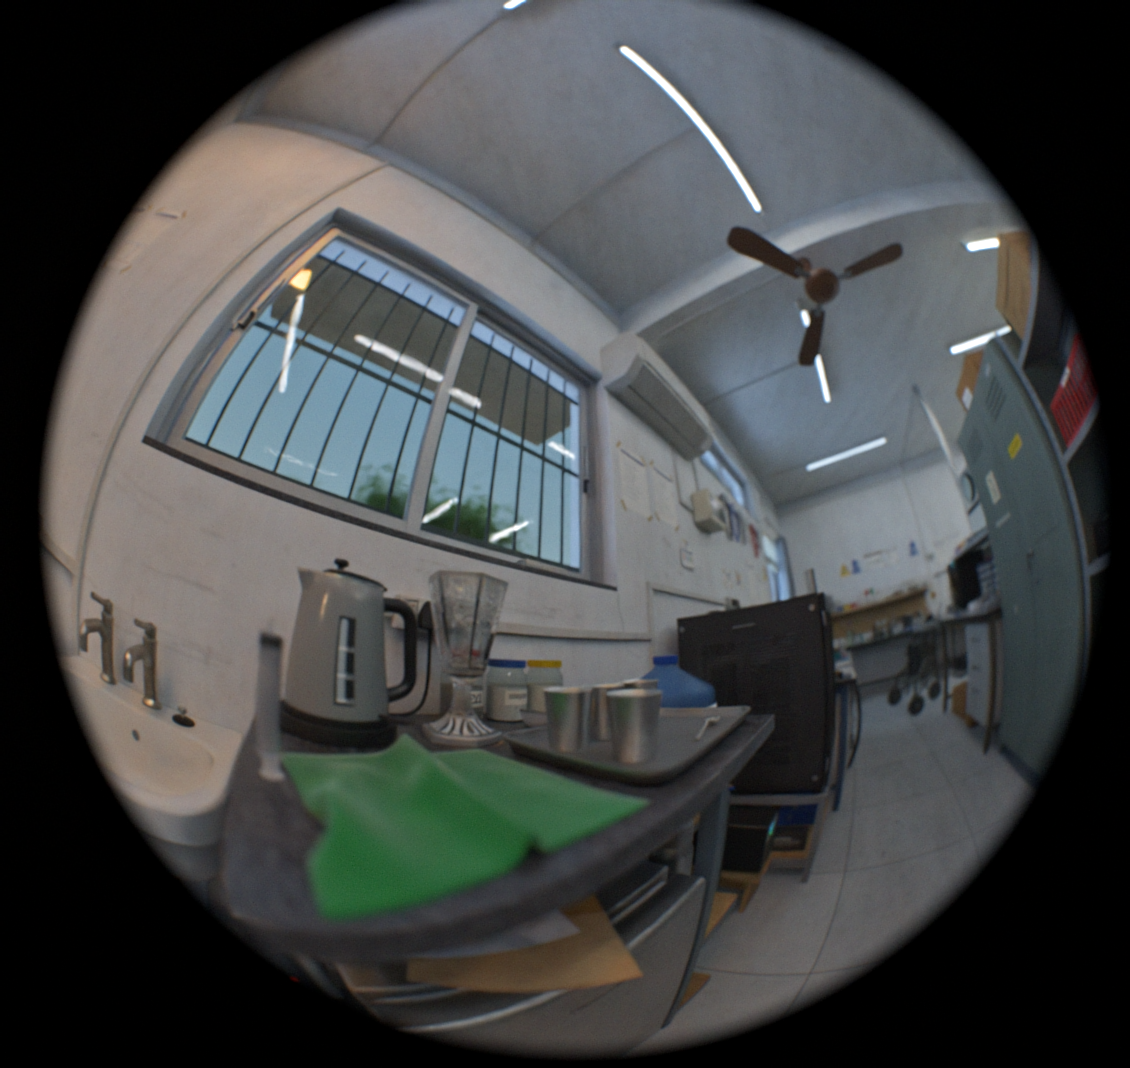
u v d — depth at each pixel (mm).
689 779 257
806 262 1144
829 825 780
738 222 1262
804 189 920
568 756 308
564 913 191
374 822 125
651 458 1639
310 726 249
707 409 2860
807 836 678
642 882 254
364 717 307
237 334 434
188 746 143
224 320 387
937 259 809
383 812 151
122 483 170
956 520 2488
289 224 467
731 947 282
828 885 386
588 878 120
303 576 339
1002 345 325
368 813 134
